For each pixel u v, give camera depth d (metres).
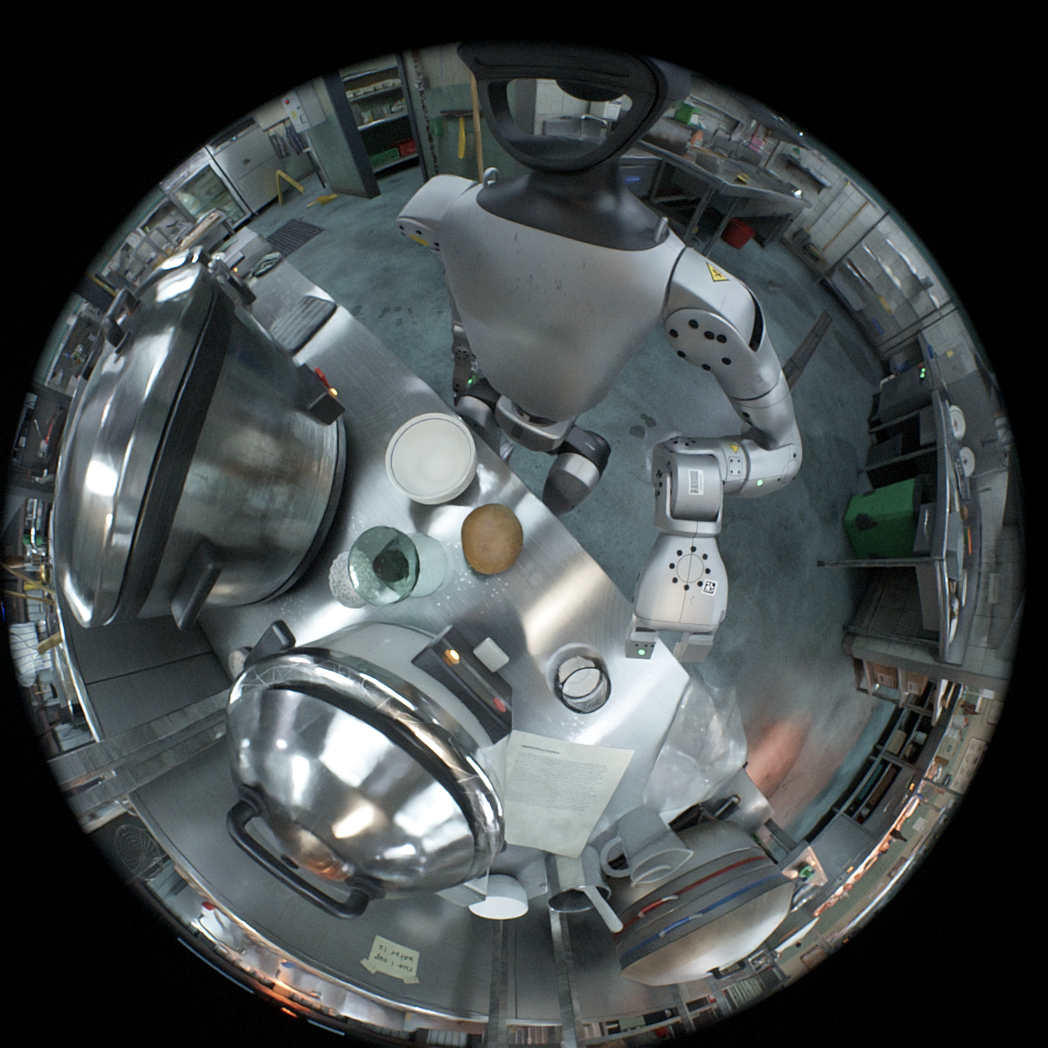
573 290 0.174
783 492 1.265
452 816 0.187
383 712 0.213
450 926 0.316
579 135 0.447
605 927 0.493
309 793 0.152
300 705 0.189
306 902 0.191
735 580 1.249
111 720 0.123
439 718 0.225
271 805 0.142
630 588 1.248
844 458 1.277
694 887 0.319
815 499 1.265
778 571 1.250
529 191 0.120
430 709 0.226
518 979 0.207
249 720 0.177
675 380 1.283
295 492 0.325
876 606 1.032
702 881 0.324
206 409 0.160
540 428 0.495
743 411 0.224
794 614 1.242
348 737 0.184
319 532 0.407
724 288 0.139
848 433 1.285
